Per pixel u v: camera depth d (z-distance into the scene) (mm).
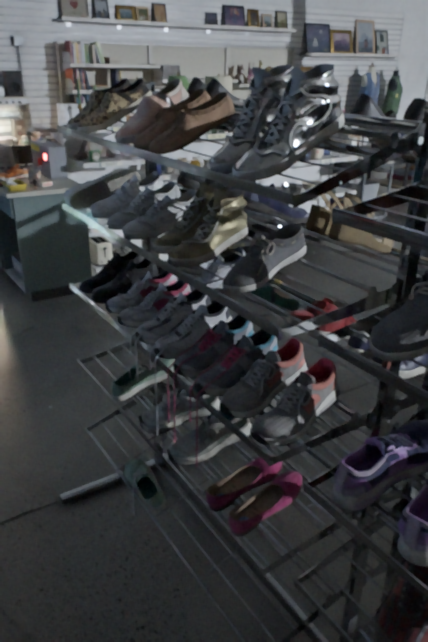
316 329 1661
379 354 897
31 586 2086
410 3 9517
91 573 2139
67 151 4763
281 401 1305
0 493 2521
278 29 8166
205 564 2183
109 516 2402
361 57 9342
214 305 1712
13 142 6290
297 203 990
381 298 1215
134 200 1744
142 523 2369
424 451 1084
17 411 3101
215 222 1440
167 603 2027
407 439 1109
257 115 1168
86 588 2080
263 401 1370
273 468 1584
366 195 6377
